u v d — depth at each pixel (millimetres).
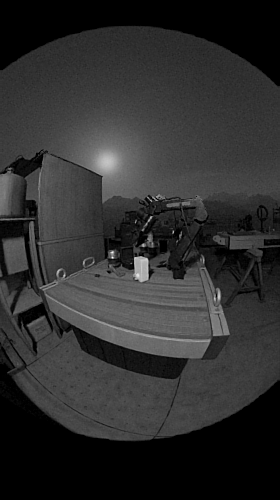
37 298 678
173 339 261
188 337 248
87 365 495
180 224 993
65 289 530
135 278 633
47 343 608
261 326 474
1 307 808
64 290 519
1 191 443
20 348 431
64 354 550
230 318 771
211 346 210
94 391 288
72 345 662
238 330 587
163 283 588
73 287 558
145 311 385
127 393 295
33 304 596
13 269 595
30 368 297
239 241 994
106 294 517
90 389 298
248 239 942
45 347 558
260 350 263
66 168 865
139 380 396
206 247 3983
